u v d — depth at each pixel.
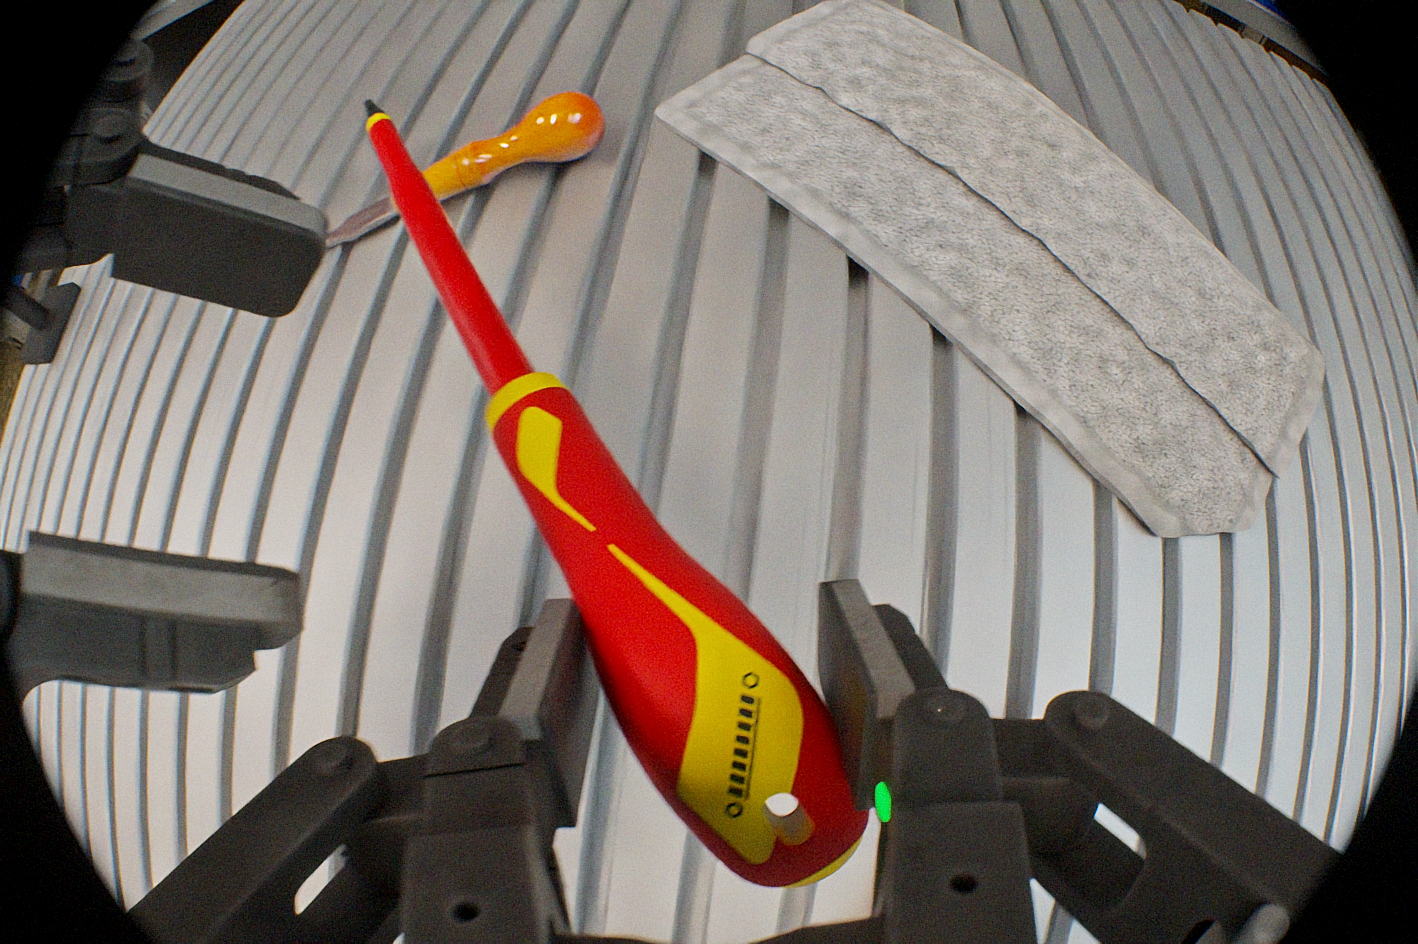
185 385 0.239
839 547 0.217
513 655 0.100
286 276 0.084
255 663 0.058
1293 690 0.176
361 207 0.262
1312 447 0.205
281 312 0.091
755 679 0.097
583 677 0.105
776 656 0.101
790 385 0.222
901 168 0.244
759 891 0.175
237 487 0.222
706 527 0.209
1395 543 0.187
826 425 0.217
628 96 0.269
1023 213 0.226
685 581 0.104
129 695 0.196
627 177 0.268
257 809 0.055
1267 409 0.194
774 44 0.261
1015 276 0.227
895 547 0.205
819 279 0.234
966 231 0.234
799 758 0.093
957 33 0.281
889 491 0.210
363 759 0.067
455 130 0.279
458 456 0.220
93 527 0.221
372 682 0.198
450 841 0.050
